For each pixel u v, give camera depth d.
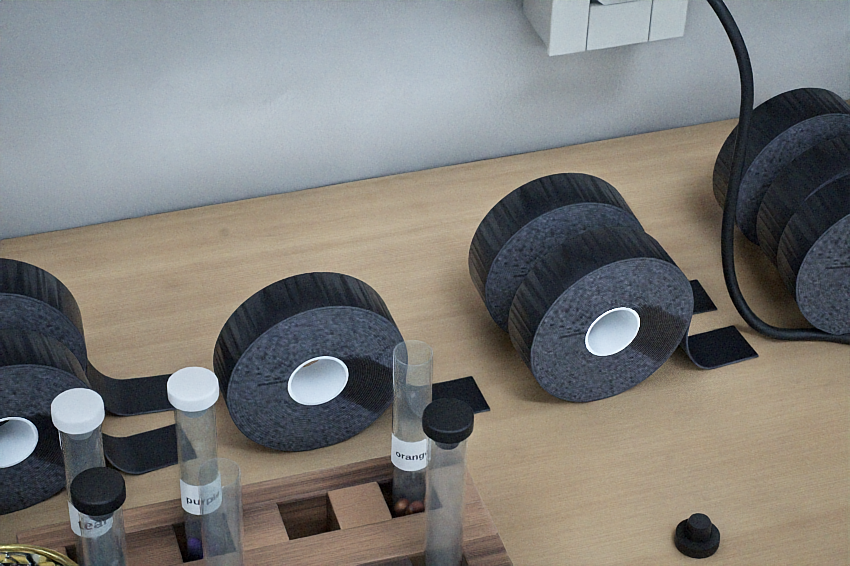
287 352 0.831
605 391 0.902
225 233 0.999
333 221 1.009
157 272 0.972
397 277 0.973
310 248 0.990
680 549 0.827
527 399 0.903
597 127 1.072
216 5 0.948
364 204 1.022
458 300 0.960
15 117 0.951
